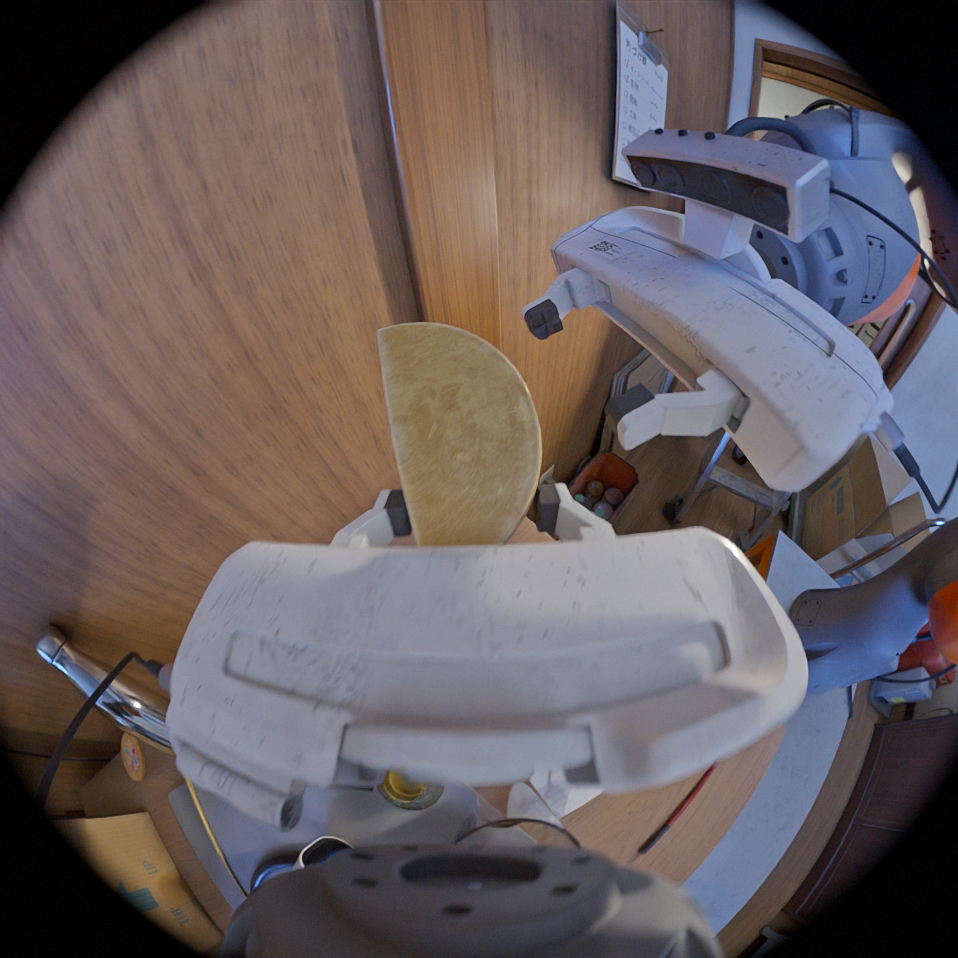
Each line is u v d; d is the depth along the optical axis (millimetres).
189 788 115
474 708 50
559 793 175
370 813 160
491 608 70
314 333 205
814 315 55
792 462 59
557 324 142
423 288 237
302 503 299
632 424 89
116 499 120
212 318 133
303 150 95
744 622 54
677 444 1402
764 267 67
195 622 57
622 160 254
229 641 55
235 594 69
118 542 129
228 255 114
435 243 211
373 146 122
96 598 111
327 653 60
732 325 73
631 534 1123
